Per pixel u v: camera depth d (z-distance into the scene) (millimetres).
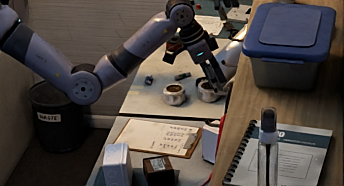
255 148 1434
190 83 2534
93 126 3997
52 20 3753
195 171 2126
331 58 1740
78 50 3809
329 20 1682
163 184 2064
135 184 2083
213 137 2113
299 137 1459
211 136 2117
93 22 3720
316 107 1568
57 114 3682
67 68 2071
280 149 1428
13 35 2037
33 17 3762
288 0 1963
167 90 2427
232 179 1357
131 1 3633
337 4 1981
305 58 1558
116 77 2069
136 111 2400
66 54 3831
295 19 1685
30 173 3682
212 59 2079
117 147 2058
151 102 2442
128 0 3634
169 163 2078
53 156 3794
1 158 3557
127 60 2057
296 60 1562
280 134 1470
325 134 1464
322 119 1530
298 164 1387
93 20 3715
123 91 3879
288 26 1658
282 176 1359
